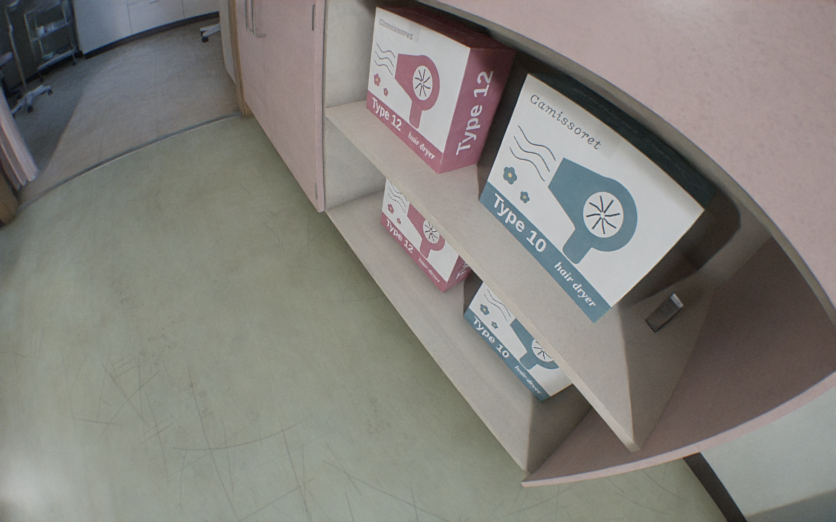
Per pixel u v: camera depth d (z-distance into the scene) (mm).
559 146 353
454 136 489
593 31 179
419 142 546
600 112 313
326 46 532
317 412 631
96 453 441
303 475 544
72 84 1514
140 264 763
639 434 302
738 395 196
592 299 385
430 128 507
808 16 51
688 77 141
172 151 1085
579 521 525
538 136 373
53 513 297
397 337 769
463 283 774
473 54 384
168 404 566
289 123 803
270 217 943
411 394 687
